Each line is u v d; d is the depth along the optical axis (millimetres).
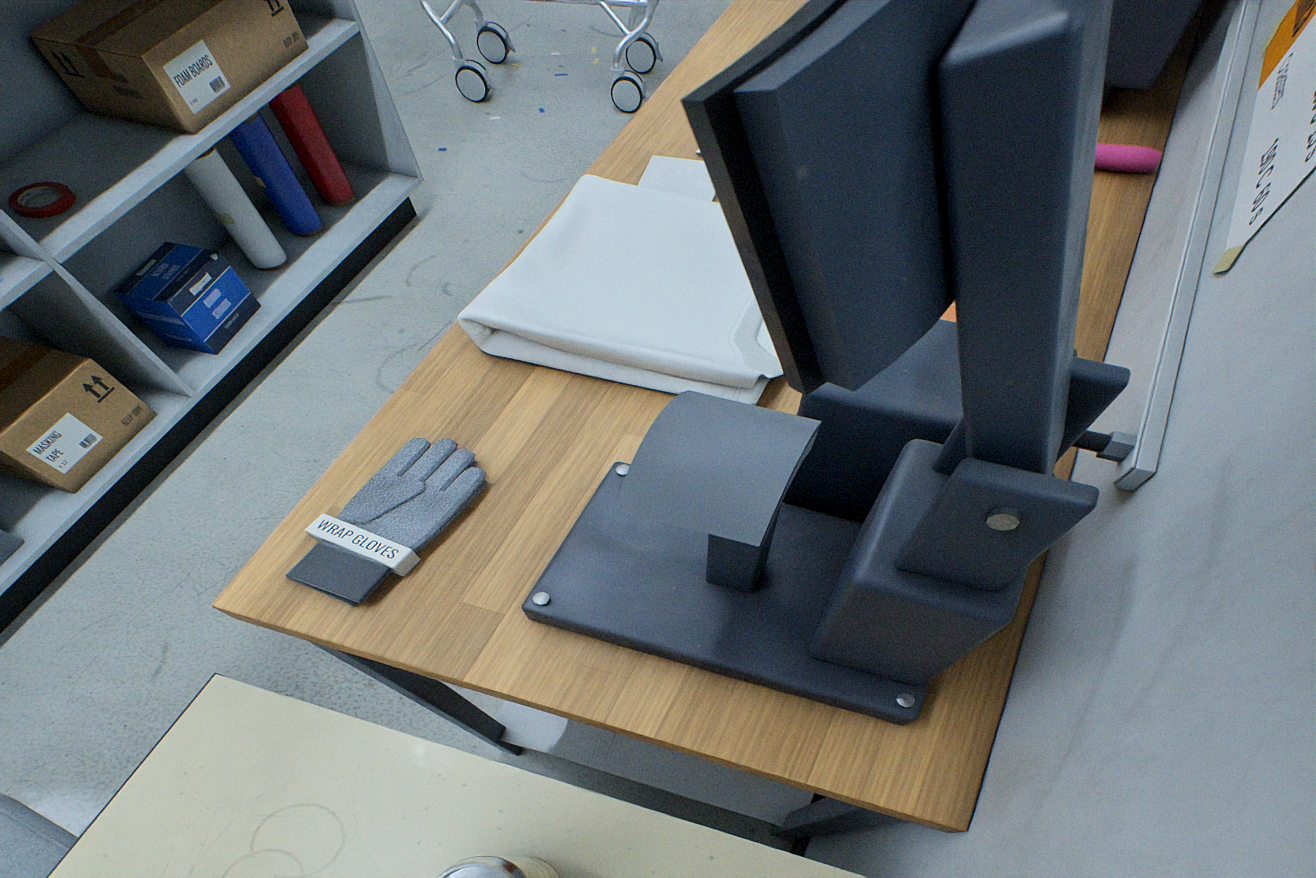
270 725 572
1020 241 197
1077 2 151
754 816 1105
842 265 186
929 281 212
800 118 153
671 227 712
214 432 1635
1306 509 284
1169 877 267
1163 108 857
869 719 516
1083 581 483
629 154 810
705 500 372
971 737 510
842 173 168
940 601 360
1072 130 169
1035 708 467
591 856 529
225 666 1380
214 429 1638
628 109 2184
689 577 533
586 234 710
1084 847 334
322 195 1784
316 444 1621
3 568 1339
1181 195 671
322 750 563
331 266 1723
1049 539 298
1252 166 510
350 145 1832
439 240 1932
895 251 194
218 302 1541
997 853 425
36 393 1299
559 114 2194
